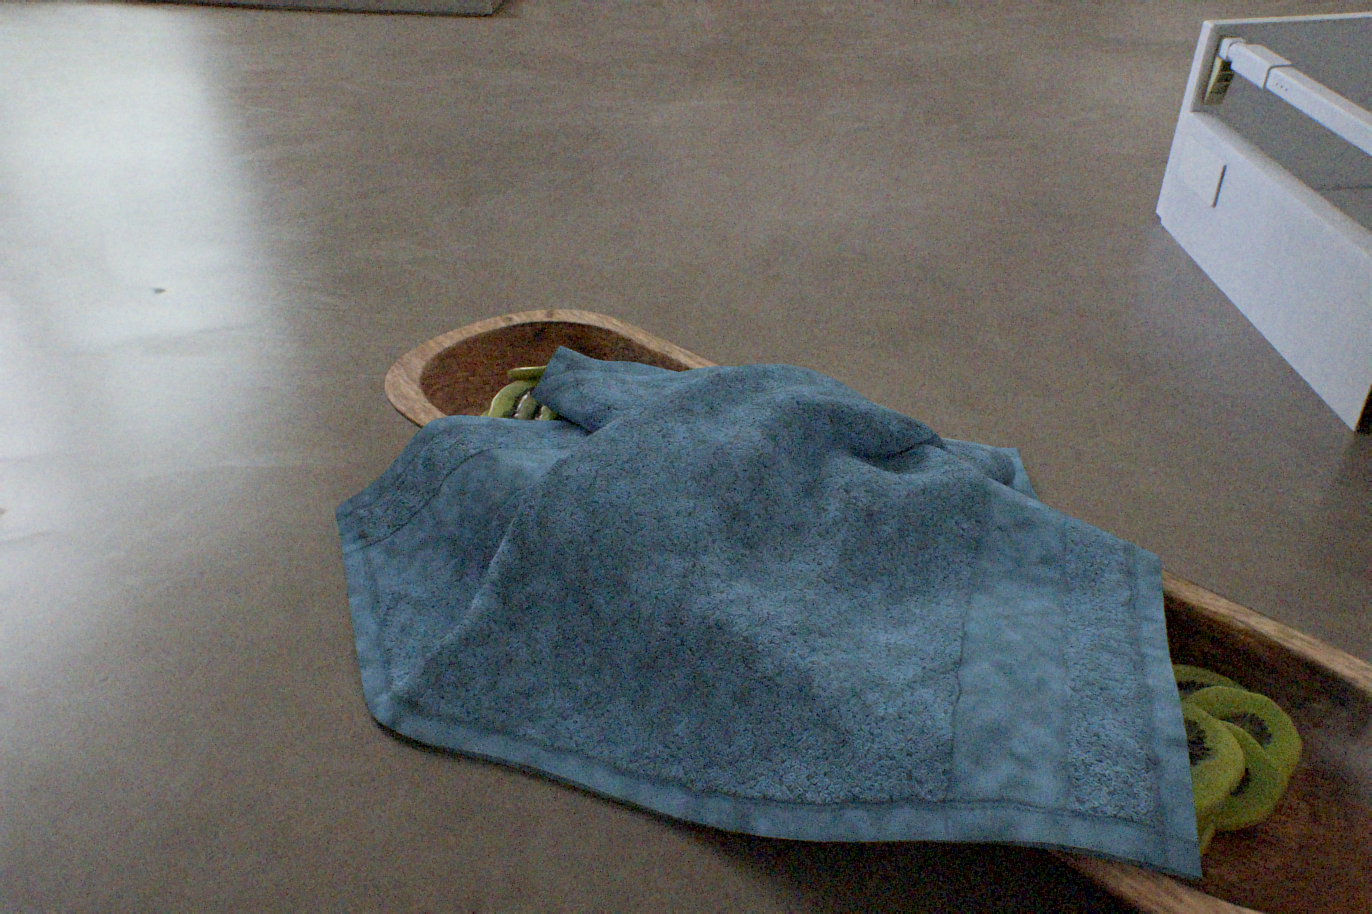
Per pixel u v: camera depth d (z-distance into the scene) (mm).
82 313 779
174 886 396
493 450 523
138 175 1017
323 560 546
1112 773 356
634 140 1121
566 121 1176
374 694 464
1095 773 357
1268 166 761
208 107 1200
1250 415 659
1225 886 360
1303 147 885
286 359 723
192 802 425
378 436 643
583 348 649
